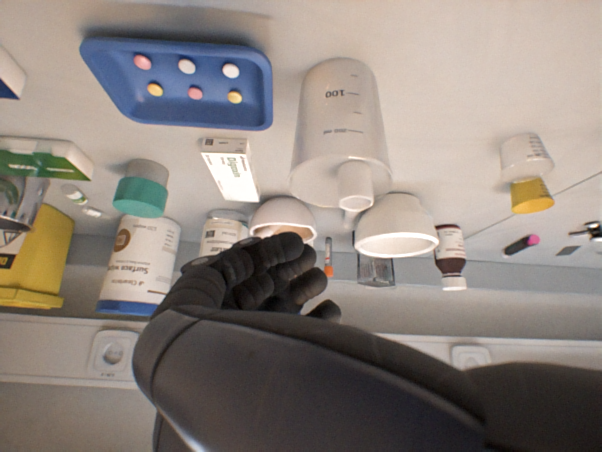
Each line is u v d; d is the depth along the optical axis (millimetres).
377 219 373
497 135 274
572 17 170
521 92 225
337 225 521
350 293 673
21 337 533
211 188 406
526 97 230
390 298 677
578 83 214
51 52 209
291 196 419
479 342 608
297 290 140
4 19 185
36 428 526
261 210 404
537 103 235
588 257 642
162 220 509
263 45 199
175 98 244
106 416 544
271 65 195
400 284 670
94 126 288
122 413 548
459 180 356
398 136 283
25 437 519
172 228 523
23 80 224
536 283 701
